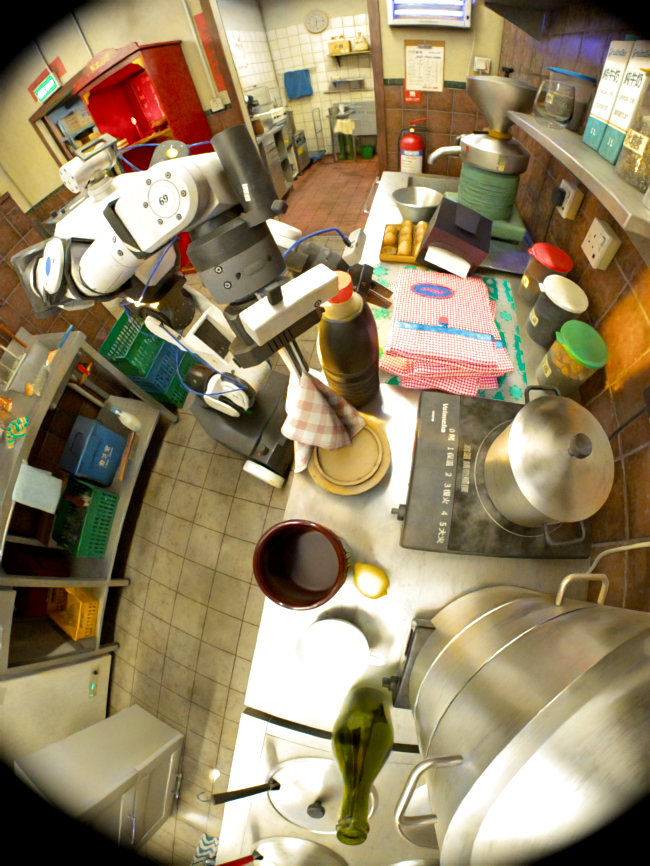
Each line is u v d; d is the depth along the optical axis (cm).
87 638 91.0
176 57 78.9
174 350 152.1
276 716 36.9
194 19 61.7
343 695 36.5
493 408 50.3
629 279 36.6
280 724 34.5
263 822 22.0
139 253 21.4
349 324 39.5
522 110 42.5
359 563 45.2
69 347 83.6
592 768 5.6
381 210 95.3
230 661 103.2
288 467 144.1
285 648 41.3
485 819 6.1
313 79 240.1
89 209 37.9
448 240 60.4
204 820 53.9
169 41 67.0
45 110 86.2
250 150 17.8
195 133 125.2
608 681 9.1
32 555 96.4
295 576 46.5
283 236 49.0
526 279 63.9
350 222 236.9
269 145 207.5
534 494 32.0
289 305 22.8
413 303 61.4
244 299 28.0
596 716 7.9
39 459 110.3
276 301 22.5
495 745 9.7
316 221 244.3
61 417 124.8
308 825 21.5
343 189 275.9
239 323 28.5
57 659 65.7
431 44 75.0
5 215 63.3
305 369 37.9
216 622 112.4
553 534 39.2
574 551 37.2
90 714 71.1
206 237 21.7
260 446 123.3
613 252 39.3
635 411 36.3
